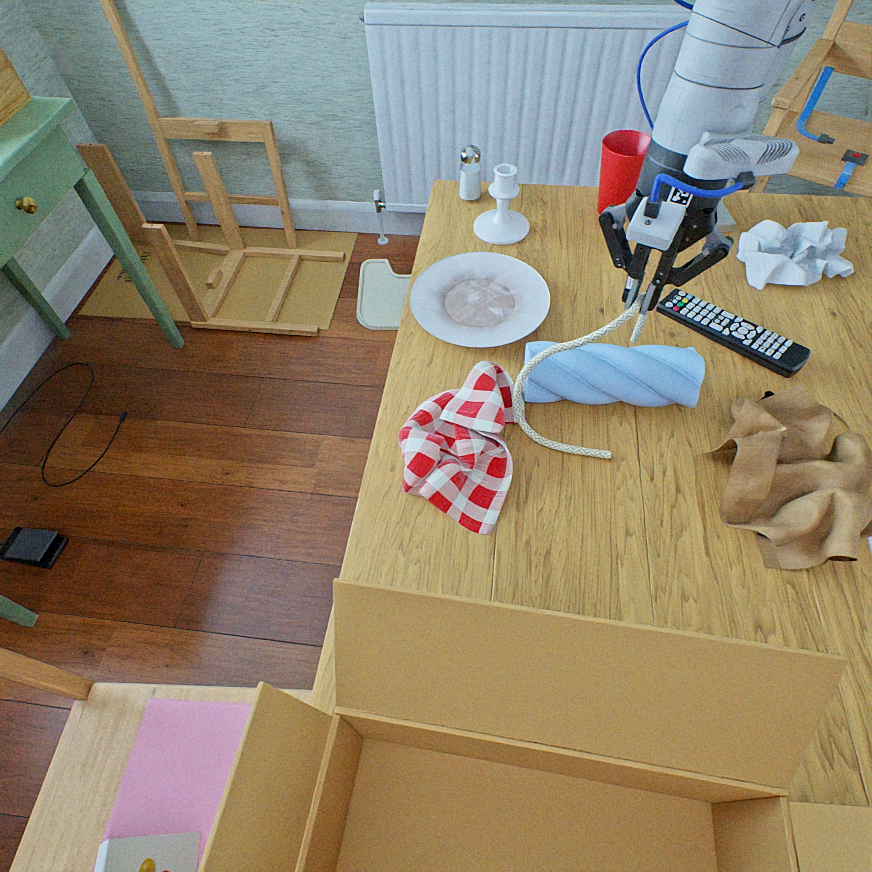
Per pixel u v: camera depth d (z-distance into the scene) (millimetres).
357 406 1675
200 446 1608
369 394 1700
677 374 651
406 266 2039
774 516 604
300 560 1399
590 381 662
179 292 1761
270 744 324
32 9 1691
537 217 940
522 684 360
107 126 1962
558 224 927
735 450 665
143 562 1410
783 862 350
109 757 763
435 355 768
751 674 330
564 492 640
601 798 466
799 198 947
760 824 382
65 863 698
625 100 1606
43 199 1239
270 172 2024
